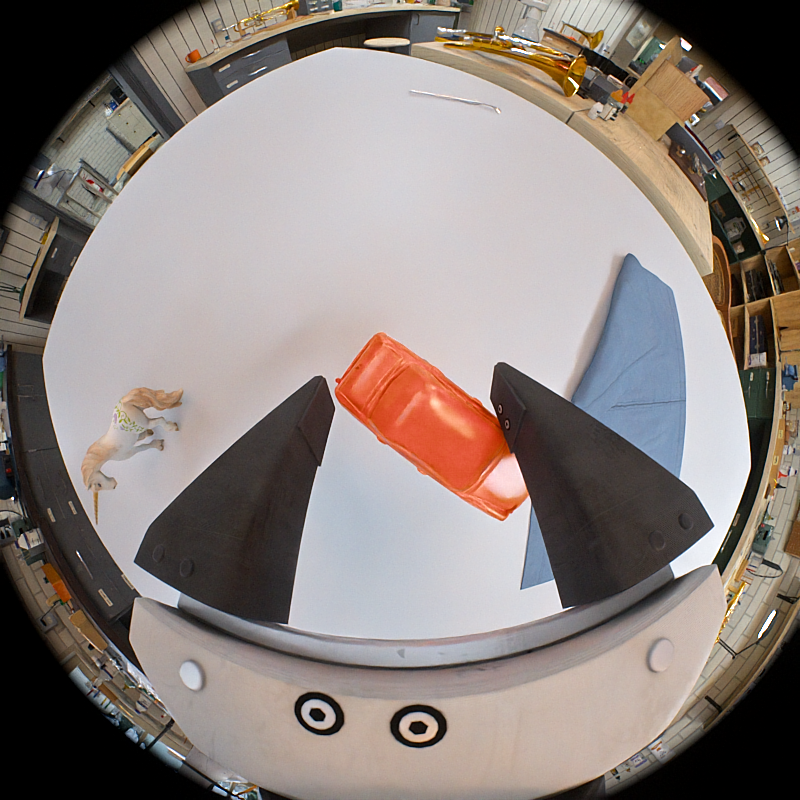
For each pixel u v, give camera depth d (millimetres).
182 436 173
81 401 149
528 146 210
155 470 168
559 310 204
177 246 173
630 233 220
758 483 352
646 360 209
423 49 191
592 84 172
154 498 166
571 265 207
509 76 196
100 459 89
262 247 183
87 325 151
